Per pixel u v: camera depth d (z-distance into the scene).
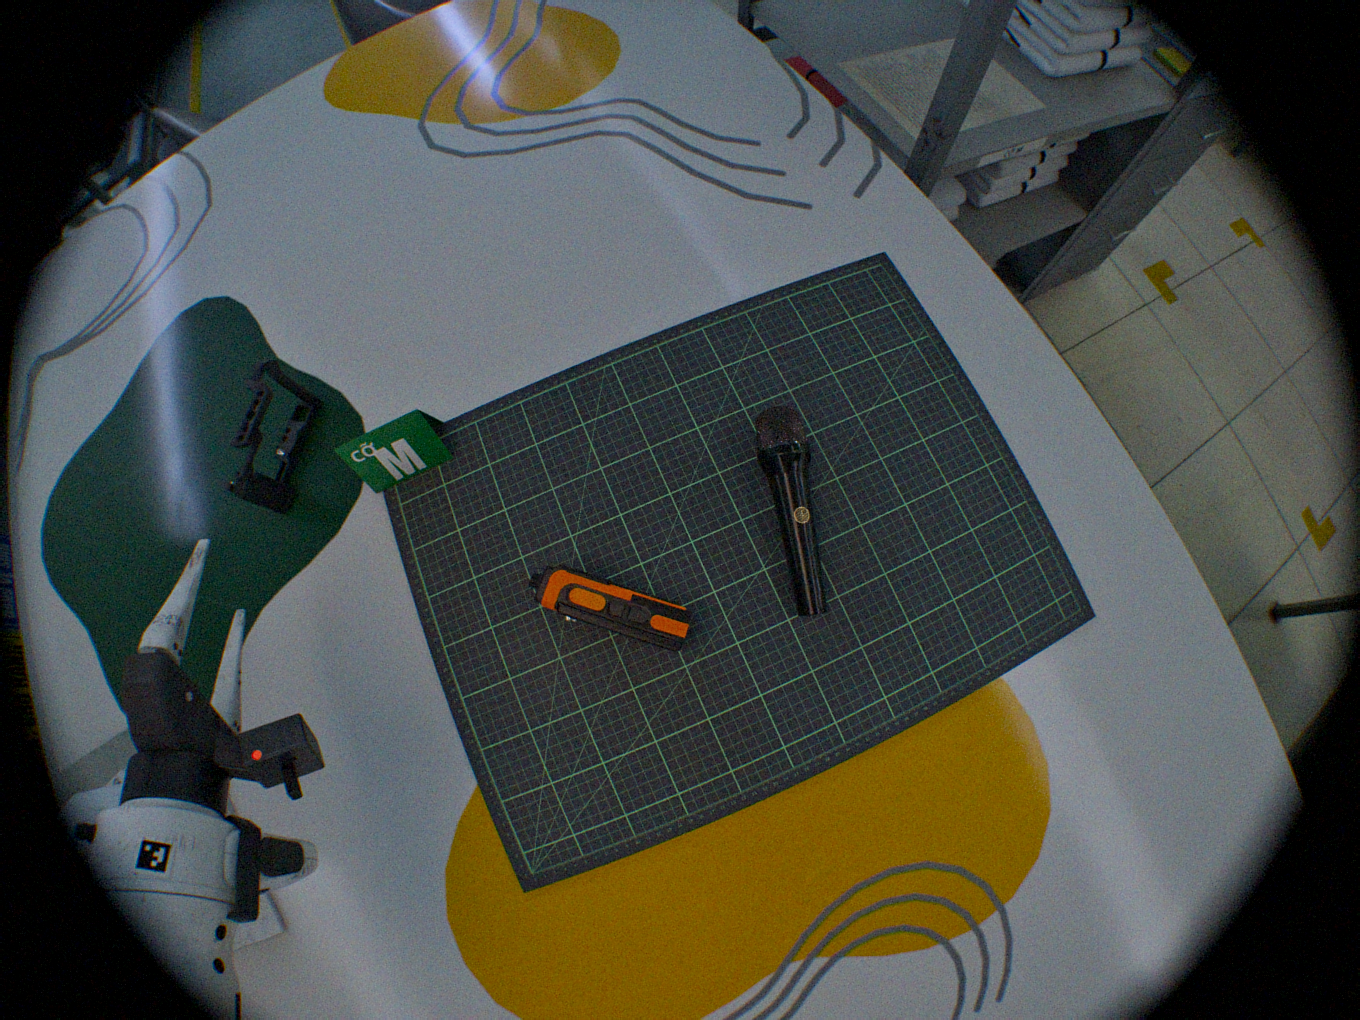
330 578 0.509
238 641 0.377
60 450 0.564
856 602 0.487
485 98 0.670
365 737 0.471
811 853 0.437
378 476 0.510
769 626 0.484
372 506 0.526
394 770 0.463
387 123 0.669
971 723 0.459
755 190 0.607
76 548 0.527
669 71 0.669
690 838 0.444
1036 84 0.729
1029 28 0.703
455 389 0.554
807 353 0.548
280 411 0.557
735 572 0.497
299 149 0.669
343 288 0.595
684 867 0.438
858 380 0.539
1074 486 0.509
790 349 0.549
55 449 0.565
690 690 0.473
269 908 0.420
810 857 0.436
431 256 0.599
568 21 0.713
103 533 0.530
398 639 0.493
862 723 0.461
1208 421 1.453
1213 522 1.372
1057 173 1.056
